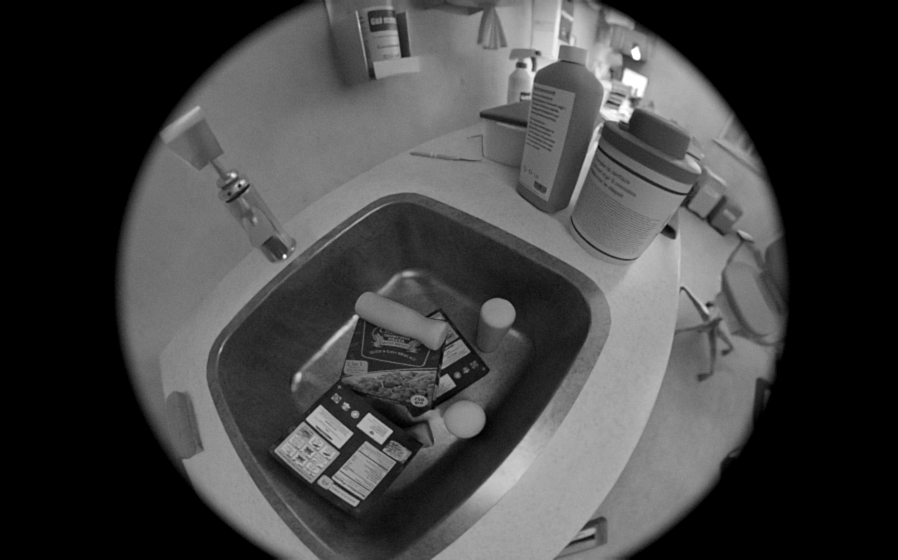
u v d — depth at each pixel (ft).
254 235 0.458
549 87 0.558
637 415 0.505
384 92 1.020
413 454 0.708
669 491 1.672
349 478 0.565
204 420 0.486
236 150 0.632
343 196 1.184
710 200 4.781
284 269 0.888
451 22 0.843
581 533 1.241
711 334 2.765
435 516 0.429
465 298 1.353
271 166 0.834
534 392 0.731
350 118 0.999
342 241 1.015
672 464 1.960
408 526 0.466
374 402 1.046
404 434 0.744
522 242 0.902
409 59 0.727
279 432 0.676
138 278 0.436
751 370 2.391
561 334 0.894
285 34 0.394
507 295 1.112
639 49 2.436
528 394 0.774
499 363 1.143
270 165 0.826
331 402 0.706
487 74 1.450
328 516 0.432
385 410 1.023
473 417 0.645
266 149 0.755
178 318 0.702
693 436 2.123
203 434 0.450
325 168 1.102
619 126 0.504
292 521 0.334
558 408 0.554
